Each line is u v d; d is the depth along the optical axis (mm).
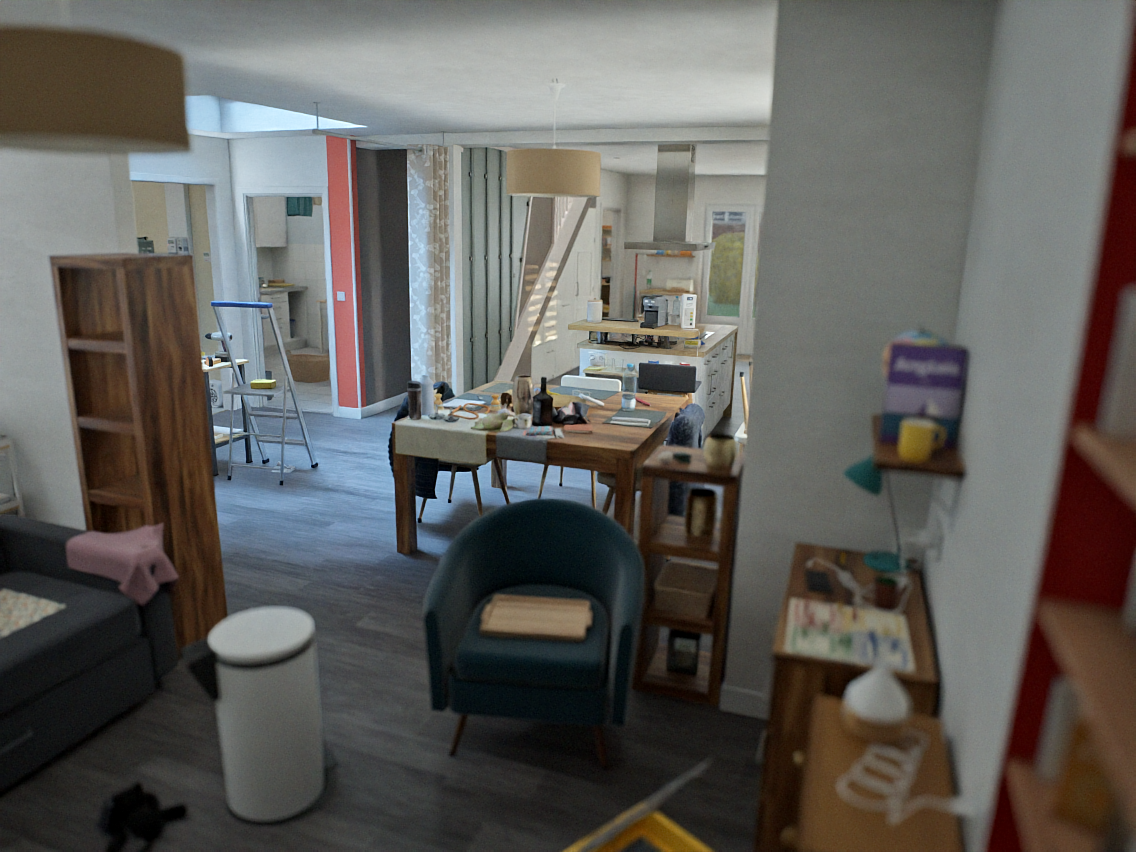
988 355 1833
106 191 3299
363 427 7168
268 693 2309
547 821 2462
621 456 3859
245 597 3891
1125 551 1151
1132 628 1112
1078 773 1110
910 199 2440
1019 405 1454
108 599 2878
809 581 2442
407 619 3715
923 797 1531
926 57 2335
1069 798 1124
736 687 3029
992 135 2092
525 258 8517
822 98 2460
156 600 2988
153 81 1583
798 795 2116
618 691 2590
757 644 2958
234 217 7455
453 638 2735
